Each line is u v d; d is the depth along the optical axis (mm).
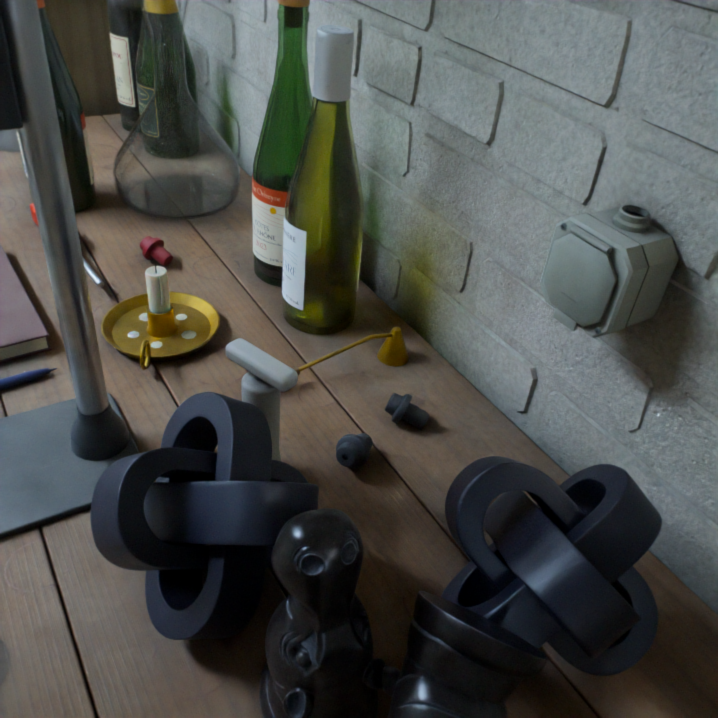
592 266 471
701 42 430
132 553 401
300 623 375
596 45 494
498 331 675
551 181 563
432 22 641
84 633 460
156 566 410
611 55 485
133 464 414
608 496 445
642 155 483
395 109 725
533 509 452
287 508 419
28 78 400
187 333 725
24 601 474
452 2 607
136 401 642
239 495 414
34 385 647
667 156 472
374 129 764
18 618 464
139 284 798
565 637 444
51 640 454
